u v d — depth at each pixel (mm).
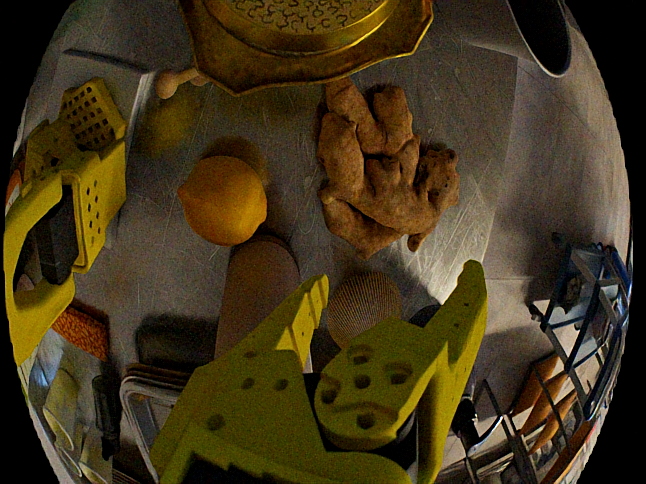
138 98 209
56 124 165
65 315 269
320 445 51
